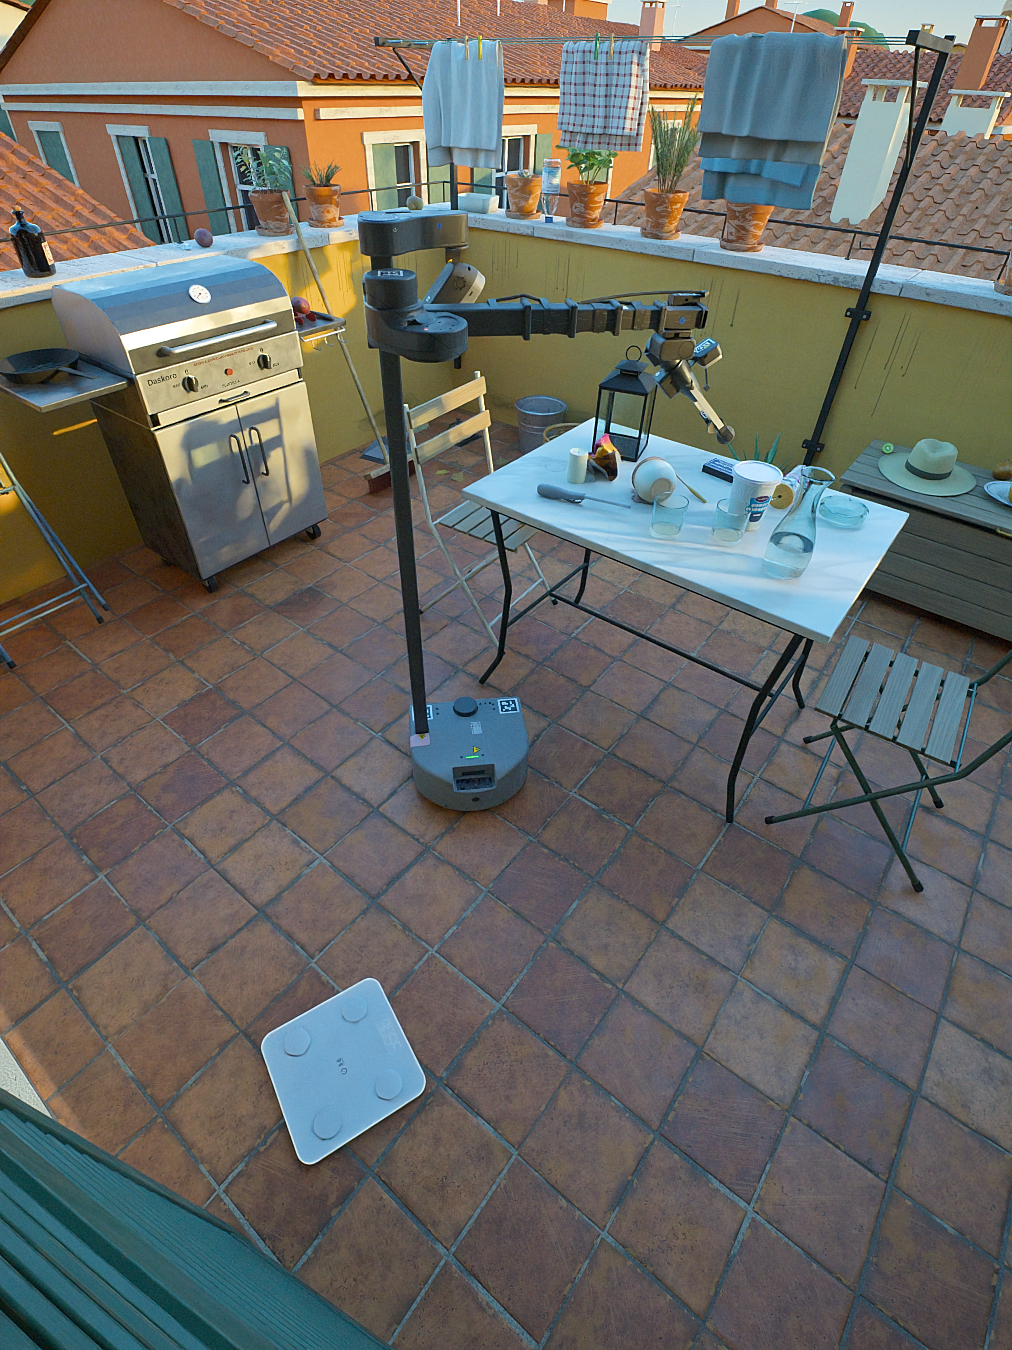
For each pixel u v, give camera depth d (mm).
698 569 1520
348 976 1551
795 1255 1181
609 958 1592
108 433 2392
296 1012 1488
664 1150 1303
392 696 2250
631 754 2073
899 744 1518
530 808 1916
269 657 2388
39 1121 605
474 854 1800
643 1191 1252
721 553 1573
